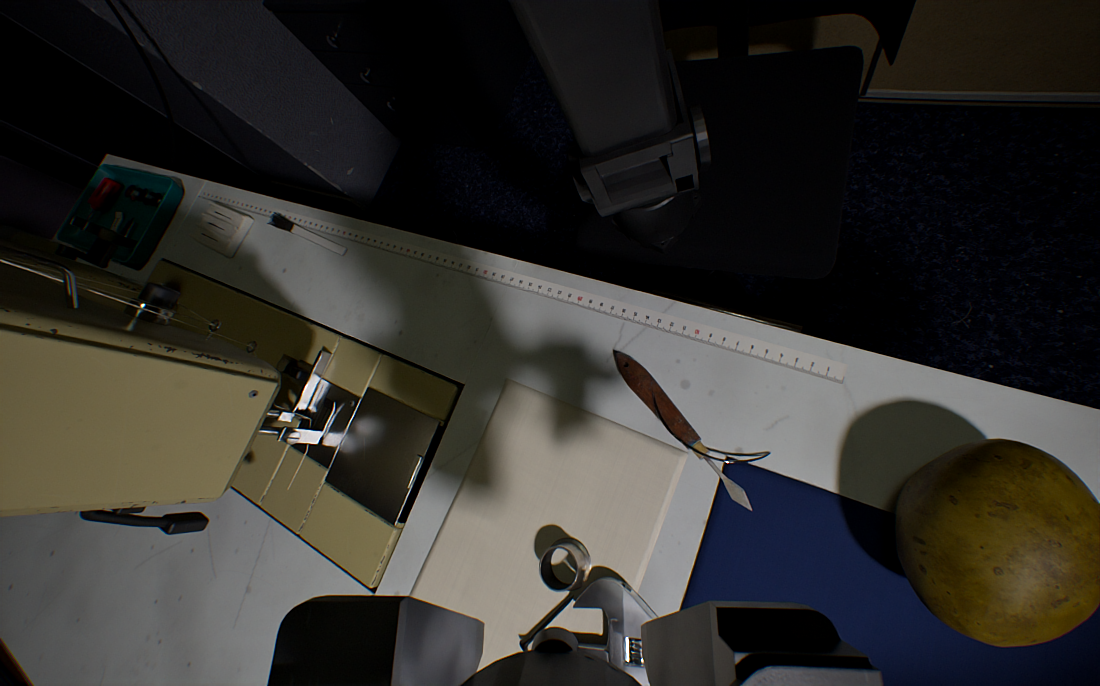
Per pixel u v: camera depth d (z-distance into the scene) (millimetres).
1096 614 233
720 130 733
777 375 314
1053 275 927
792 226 650
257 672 386
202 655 410
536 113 1531
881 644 256
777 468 298
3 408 217
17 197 1432
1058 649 234
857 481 281
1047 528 195
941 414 276
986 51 928
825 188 649
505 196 1473
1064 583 191
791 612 110
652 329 354
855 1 689
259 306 514
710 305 431
